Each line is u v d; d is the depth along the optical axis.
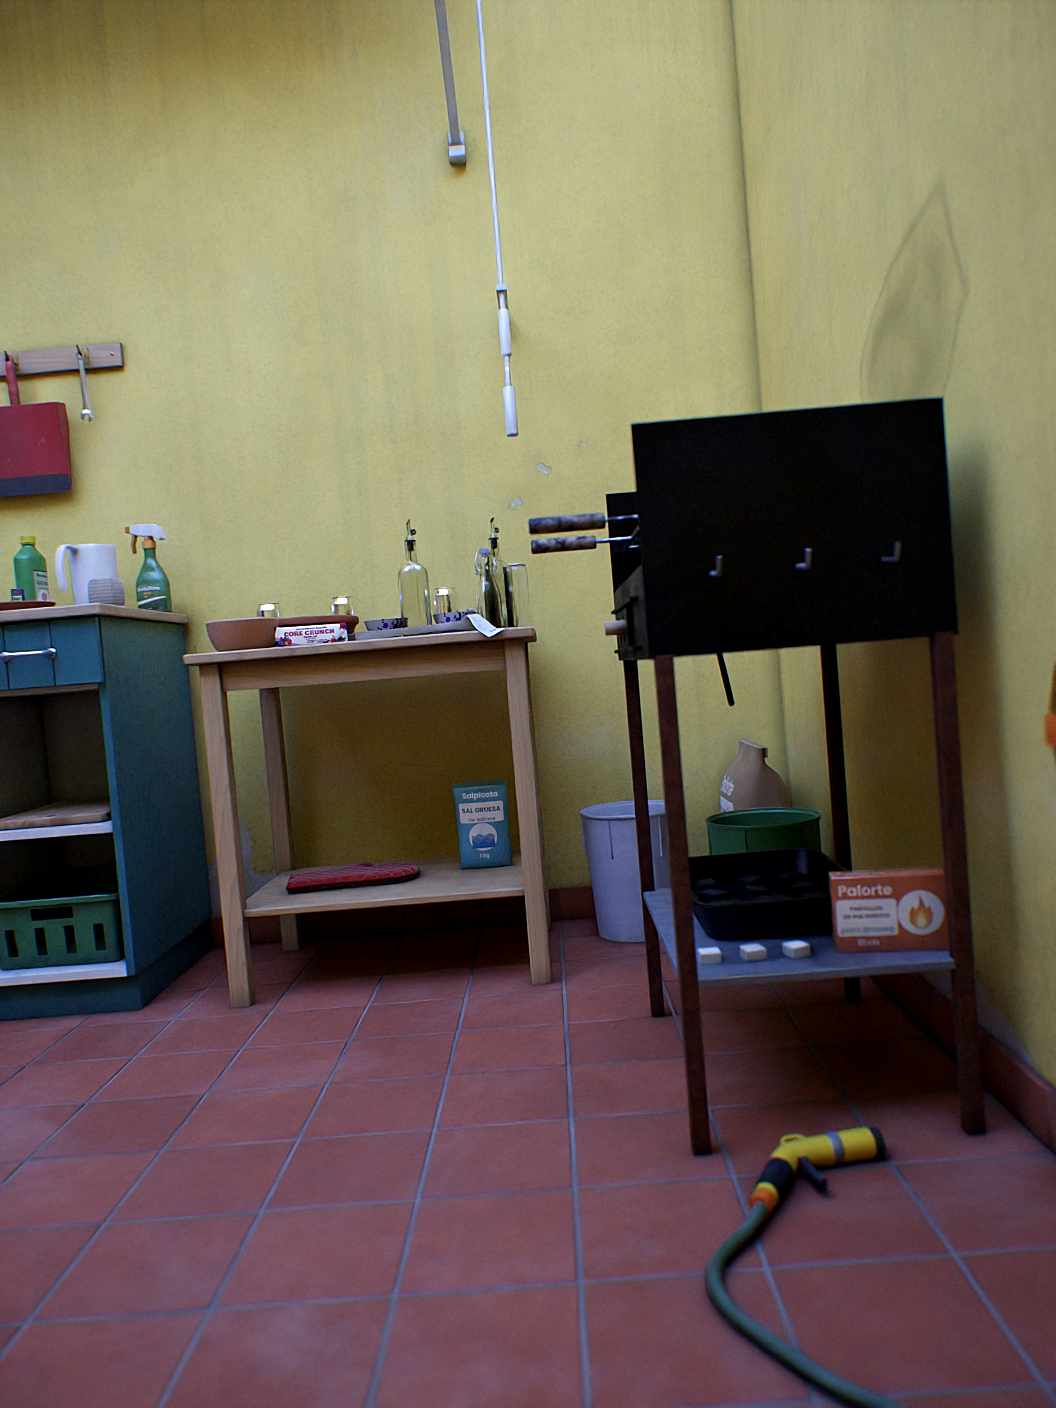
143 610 2.354
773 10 2.206
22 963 2.240
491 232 2.624
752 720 2.667
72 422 2.656
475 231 2.625
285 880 2.469
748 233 2.606
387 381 2.643
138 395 2.651
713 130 2.608
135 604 2.673
